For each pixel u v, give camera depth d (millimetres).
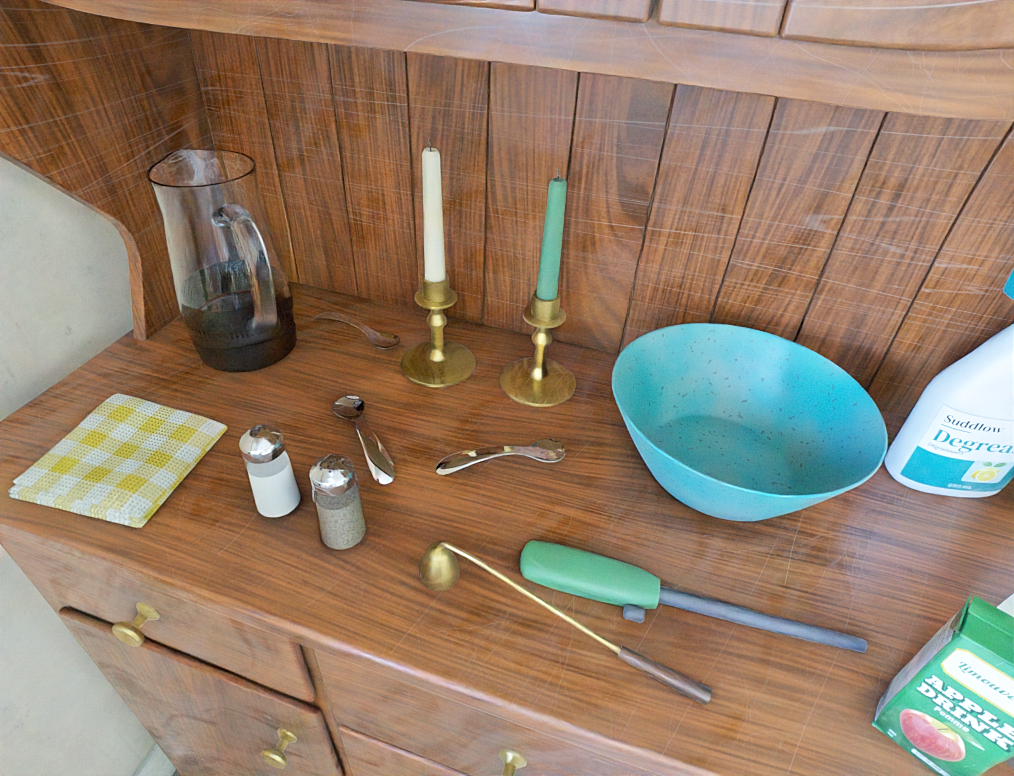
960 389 517
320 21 327
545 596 478
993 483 561
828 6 242
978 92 258
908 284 585
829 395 572
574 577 469
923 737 386
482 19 302
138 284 691
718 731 405
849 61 265
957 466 551
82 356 747
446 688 425
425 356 696
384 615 460
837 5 241
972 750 367
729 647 452
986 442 530
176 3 347
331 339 735
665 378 620
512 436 616
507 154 634
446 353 695
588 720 408
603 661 440
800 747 399
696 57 282
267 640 517
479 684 423
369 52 618
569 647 447
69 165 575
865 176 543
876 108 271
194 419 600
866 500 570
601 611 470
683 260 642
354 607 464
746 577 500
